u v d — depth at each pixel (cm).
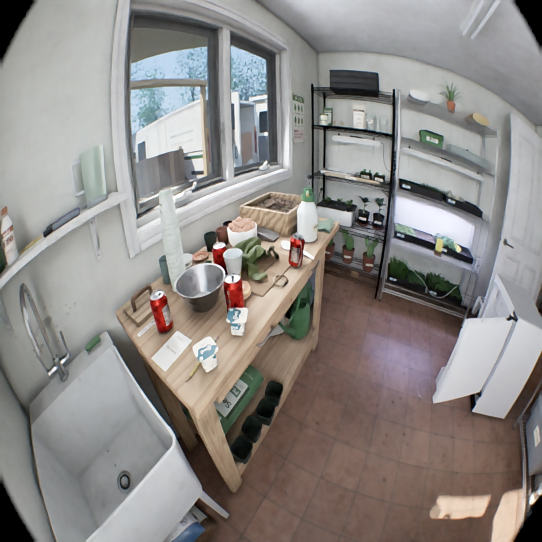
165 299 63.6
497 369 78.8
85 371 52.4
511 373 68.7
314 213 111.7
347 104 214.5
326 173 218.3
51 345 41.5
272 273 93.1
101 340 65.1
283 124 180.5
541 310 91.9
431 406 119.5
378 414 127.6
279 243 117.4
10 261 21.2
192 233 112.2
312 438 121.8
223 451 76.1
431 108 144.1
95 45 36.3
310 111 217.0
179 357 58.5
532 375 76.6
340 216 231.8
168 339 63.9
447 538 39.6
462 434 90.1
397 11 81.4
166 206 72.2
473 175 138.9
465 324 85.9
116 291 75.6
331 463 106.8
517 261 105.1
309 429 127.1
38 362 38.0
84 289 60.5
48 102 27.7
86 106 44.6
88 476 42.3
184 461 45.8
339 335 193.5
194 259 103.9
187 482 47.3
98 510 33.4
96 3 25.3
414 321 195.9
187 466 47.4
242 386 120.7
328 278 268.9
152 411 49.4
